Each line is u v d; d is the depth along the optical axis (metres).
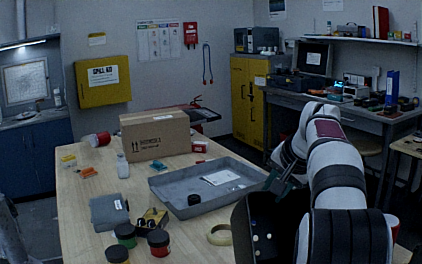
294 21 3.511
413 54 2.208
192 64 3.959
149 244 0.823
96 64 3.127
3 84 2.766
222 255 0.840
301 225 0.201
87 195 1.208
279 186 0.468
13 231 1.455
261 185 1.169
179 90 3.965
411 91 2.311
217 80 4.183
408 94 2.347
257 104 3.605
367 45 2.657
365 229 0.174
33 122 2.614
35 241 2.141
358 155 0.253
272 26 3.900
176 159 1.561
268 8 3.882
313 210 0.203
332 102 2.438
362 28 2.415
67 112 2.847
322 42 2.949
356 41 2.769
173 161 1.538
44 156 2.737
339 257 0.167
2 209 1.390
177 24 3.716
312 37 2.977
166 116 1.586
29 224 2.377
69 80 3.285
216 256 0.837
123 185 1.297
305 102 2.709
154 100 3.841
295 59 3.376
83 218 1.036
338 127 0.354
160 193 1.113
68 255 0.823
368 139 2.873
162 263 0.811
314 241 0.176
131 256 0.839
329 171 0.237
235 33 3.846
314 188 0.241
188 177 1.336
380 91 2.442
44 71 2.988
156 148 1.556
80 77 3.078
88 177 1.375
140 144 1.519
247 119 3.848
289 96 2.848
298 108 2.810
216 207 1.080
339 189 0.220
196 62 3.978
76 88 3.348
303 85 2.816
